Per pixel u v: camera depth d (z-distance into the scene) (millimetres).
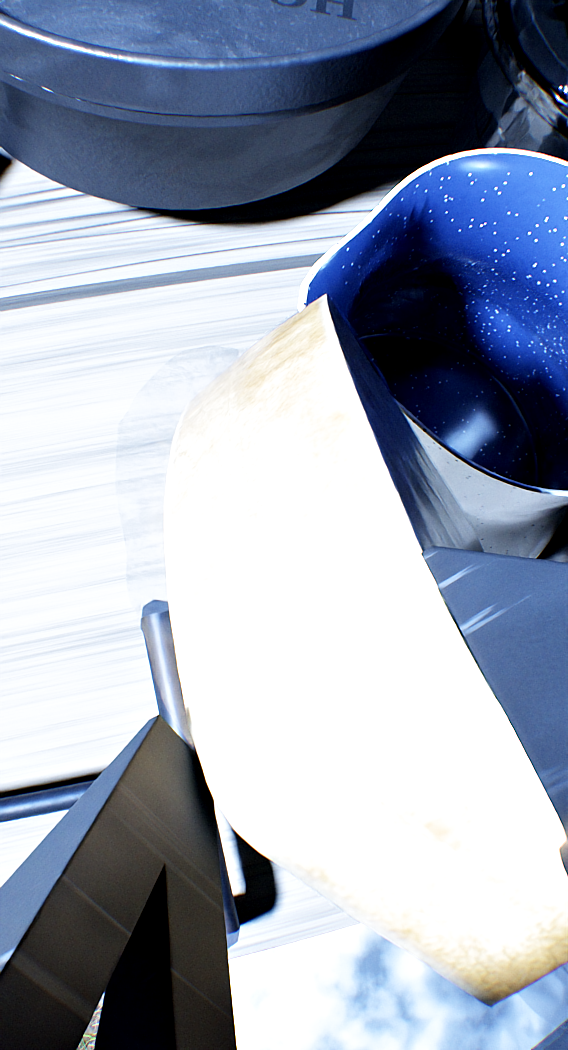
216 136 292
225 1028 84
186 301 380
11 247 374
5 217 377
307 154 328
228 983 88
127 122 282
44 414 358
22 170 384
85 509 351
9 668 331
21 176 383
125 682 336
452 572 84
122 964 86
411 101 429
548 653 58
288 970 417
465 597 77
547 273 278
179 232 388
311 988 416
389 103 426
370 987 420
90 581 344
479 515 251
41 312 369
